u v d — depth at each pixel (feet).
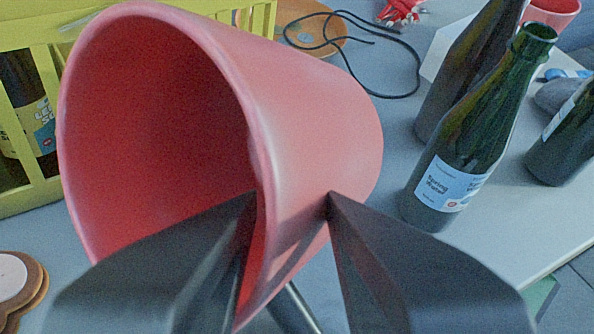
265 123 0.371
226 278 0.389
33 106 1.232
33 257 1.326
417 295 0.240
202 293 0.283
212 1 1.227
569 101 1.692
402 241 0.318
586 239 1.703
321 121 0.461
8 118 1.149
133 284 0.249
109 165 0.601
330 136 0.471
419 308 0.233
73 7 1.042
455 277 0.260
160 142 0.650
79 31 1.087
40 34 1.043
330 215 0.453
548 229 1.705
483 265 0.275
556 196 1.823
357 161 0.536
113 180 0.605
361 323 0.360
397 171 1.774
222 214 0.380
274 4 1.357
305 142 0.420
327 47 2.217
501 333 0.230
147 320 0.227
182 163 0.680
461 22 2.111
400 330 0.248
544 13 2.161
